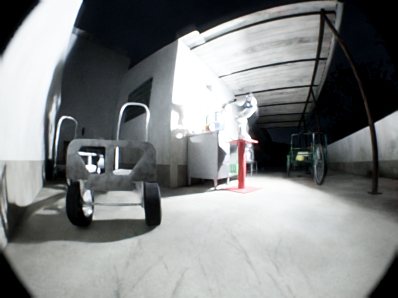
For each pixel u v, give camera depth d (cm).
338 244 31.5
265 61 254.2
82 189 48.7
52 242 29.1
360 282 10.7
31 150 59.4
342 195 90.9
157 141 210.1
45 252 22.1
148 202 60.6
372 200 55.5
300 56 205.6
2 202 16.6
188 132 222.9
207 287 27.3
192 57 241.2
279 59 235.3
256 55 237.3
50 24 25.3
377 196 57.9
